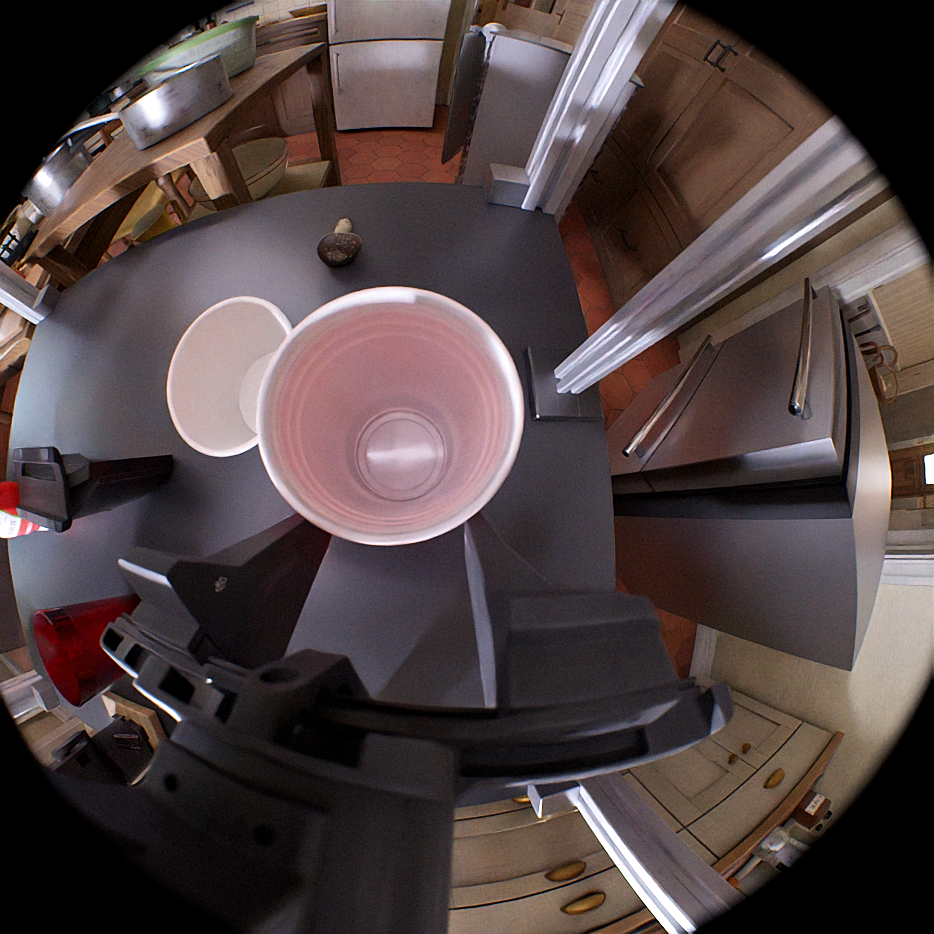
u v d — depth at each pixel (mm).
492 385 122
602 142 547
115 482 127
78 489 104
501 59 351
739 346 545
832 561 220
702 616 657
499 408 120
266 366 194
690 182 525
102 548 165
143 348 191
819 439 194
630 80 290
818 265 408
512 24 835
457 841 413
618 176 830
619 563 932
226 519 194
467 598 214
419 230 243
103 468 112
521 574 74
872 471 216
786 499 273
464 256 245
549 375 229
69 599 143
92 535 163
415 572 211
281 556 90
